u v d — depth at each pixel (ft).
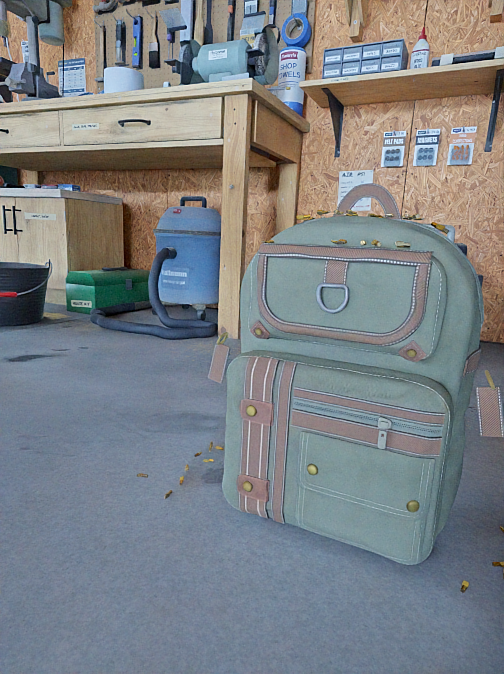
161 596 1.624
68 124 6.294
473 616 1.611
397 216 1.971
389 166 6.379
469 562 1.881
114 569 1.742
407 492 1.672
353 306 1.696
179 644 1.441
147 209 8.296
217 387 3.881
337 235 1.816
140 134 5.833
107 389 3.705
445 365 1.720
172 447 2.749
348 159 6.655
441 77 5.309
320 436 1.798
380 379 1.714
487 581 1.782
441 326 1.634
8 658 1.376
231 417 2.007
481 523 2.150
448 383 1.736
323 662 1.405
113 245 8.026
